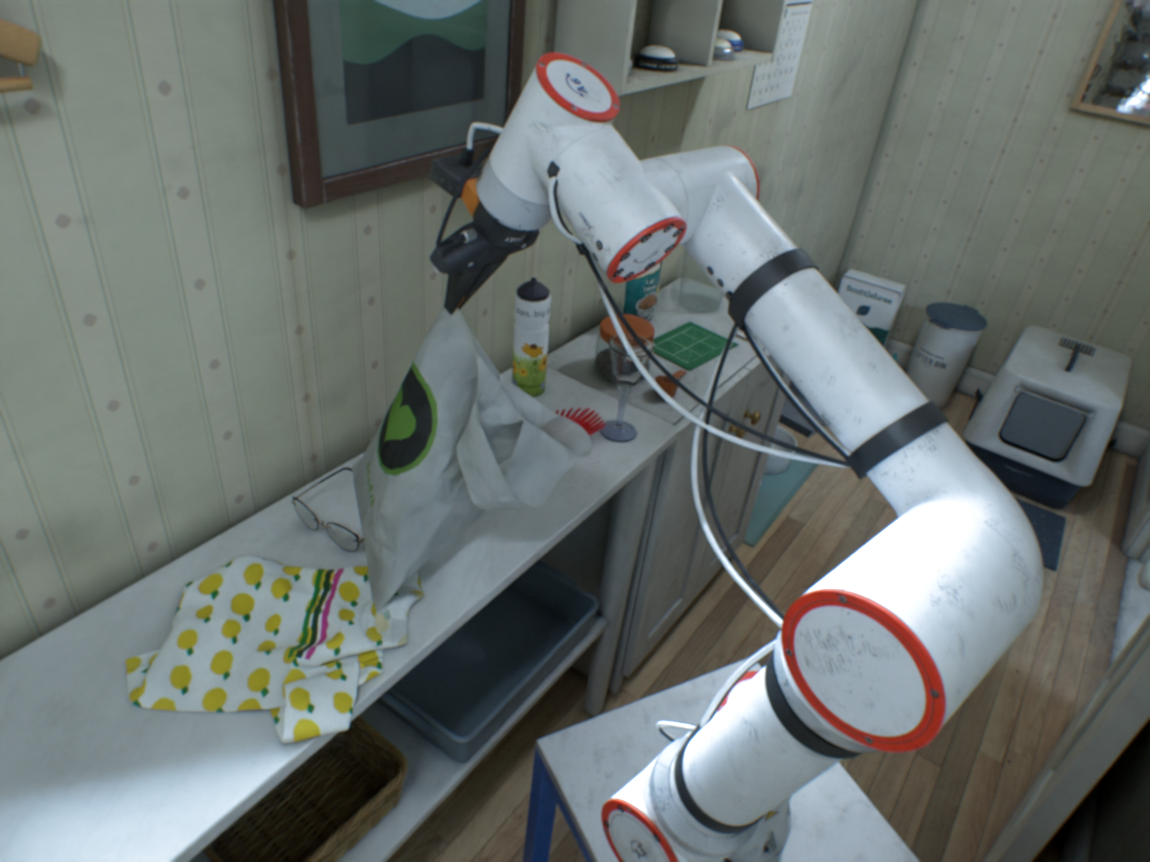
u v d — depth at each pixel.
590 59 1.250
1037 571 0.565
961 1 2.713
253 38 0.870
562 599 1.631
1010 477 2.691
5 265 0.758
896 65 2.870
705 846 0.758
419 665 1.510
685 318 1.829
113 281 0.851
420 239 1.214
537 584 1.659
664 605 1.874
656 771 0.797
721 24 1.681
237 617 0.969
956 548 0.545
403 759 1.245
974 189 2.930
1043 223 2.843
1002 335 3.083
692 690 1.177
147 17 0.773
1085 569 2.421
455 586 1.058
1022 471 2.654
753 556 2.336
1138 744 1.572
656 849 0.793
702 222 0.703
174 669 0.895
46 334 0.816
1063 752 1.504
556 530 1.167
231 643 0.938
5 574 0.882
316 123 0.951
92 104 0.765
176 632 0.927
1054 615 2.246
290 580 1.024
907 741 0.509
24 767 0.799
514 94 1.218
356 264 1.128
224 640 0.937
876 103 2.854
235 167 0.915
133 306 0.881
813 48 2.174
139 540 1.012
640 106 1.573
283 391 1.111
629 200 0.643
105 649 0.925
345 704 0.881
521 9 1.157
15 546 0.879
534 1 1.208
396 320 1.243
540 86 0.653
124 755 0.820
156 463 0.987
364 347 1.208
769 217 0.704
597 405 1.455
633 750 1.086
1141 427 2.926
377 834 1.243
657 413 1.488
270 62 0.898
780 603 2.190
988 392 2.649
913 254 3.155
